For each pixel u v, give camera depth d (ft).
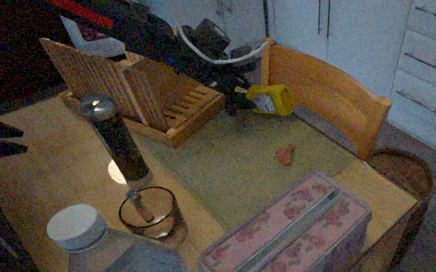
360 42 5.854
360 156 2.704
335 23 6.022
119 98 2.353
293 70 2.910
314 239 1.592
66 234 0.782
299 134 2.608
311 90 2.917
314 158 2.438
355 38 5.884
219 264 1.476
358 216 1.699
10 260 1.414
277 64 2.946
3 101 6.338
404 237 3.770
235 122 2.659
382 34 5.448
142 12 1.898
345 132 2.818
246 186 2.220
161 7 5.927
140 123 2.473
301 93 2.997
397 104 6.024
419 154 6.063
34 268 1.638
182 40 1.972
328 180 1.851
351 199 1.776
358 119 2.628
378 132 2.515
